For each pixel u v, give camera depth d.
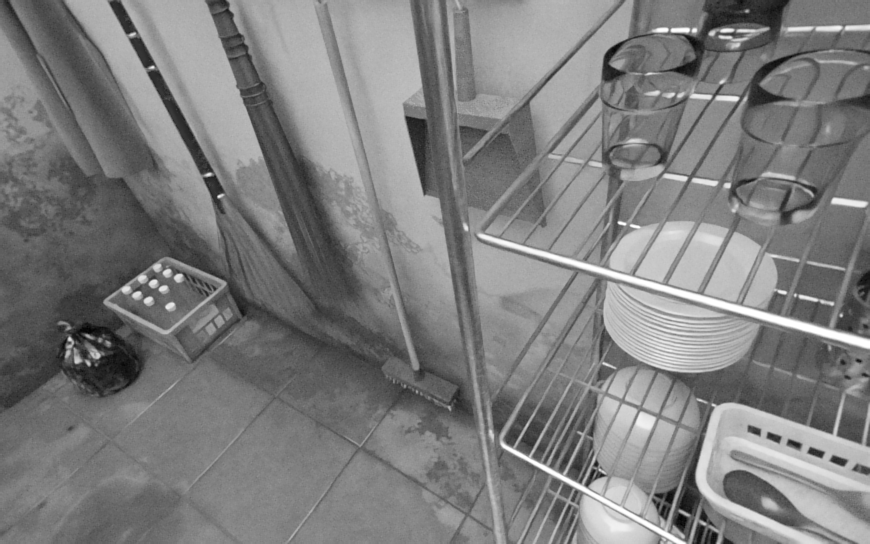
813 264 0.777
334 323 1.937
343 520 1.600
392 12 0.940
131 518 1.732
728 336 0.678
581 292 1.106
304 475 1.722
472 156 0.454
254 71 1.175
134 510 1.748
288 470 1.744
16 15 1.650
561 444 1.551
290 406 1.920
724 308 0.373
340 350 2.066
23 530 1.777
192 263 2.398
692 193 0.838
